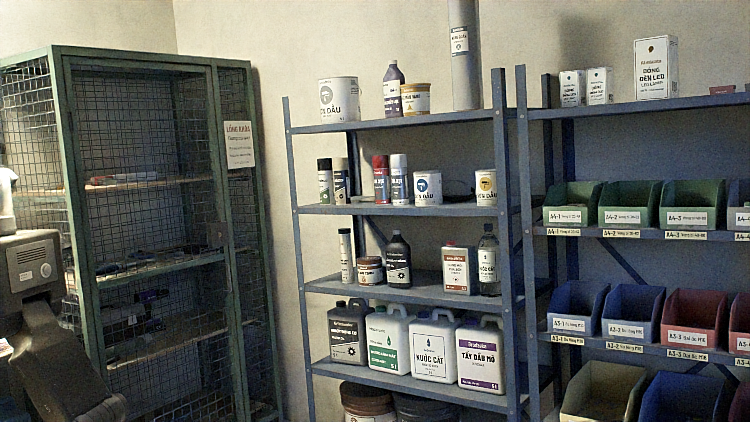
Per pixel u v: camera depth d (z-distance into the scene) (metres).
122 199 3.444
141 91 3.531
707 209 1.800
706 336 1.849
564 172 2.437
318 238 3.274
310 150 3.226
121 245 3.417
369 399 2.751
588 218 2.008
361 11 2.930
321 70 3.114
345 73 3.031
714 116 2.150
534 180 2.552
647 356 2.386
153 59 2.845
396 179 2.475
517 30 2.510
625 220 1.939
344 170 2.652
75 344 2.134
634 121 2.301
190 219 3.762
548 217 2.080
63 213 3.181
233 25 3.426
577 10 2.365
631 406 2.112
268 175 3.424
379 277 2.637
